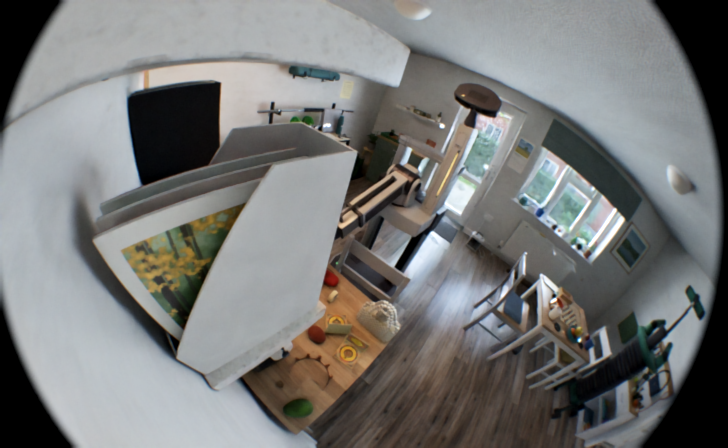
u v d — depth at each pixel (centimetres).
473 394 114.5
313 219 21.2
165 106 35.5
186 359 15.9
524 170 222.2
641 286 91.3
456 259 251.6
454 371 132.2
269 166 18.0
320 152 23.3
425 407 105.5
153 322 15.3
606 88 44.2
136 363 6.9
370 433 86.3
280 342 30.3
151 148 38.0
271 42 6.8
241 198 15.0
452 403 108.4
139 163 36.6
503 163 239.4
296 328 33.2
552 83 99.5
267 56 7.2
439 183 100.7
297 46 7.8
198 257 14.2
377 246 234.6
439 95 262.1
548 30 44.8
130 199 9.9
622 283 129.9
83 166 7.1
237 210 15.3
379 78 13.6
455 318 177.9
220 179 14.7
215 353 20.2
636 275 107.8
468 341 158.1
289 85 188.5
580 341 83.2
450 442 80.5
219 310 17.1
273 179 14.4
